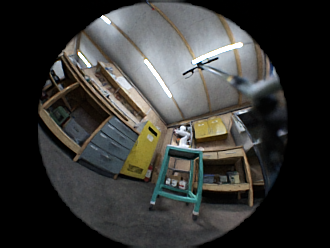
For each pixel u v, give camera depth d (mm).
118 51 1154
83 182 195
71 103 542
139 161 1128
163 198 578
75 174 188
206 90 1519
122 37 780
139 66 1568
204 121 1768
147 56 1294
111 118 781
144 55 1269
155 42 950
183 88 1830
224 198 483
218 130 1268
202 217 199
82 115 736
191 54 1014
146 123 1541
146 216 206
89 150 469
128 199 341
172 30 633
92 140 526
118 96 1454
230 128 1199
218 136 1247
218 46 612
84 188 158
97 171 485
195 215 207
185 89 1835
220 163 856
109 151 664
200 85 1580
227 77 179
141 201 386
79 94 656
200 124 1759
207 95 1628
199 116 2372
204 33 497
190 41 771
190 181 646
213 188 512
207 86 1520
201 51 883
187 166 1419
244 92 112
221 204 335
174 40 843
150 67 1407
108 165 597
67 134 330
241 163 671
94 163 471
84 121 763
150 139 1517
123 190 456
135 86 2041
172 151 857
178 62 1283
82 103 723
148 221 162
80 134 589
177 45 933
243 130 611
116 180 605
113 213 129
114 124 804
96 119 952
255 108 77
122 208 205
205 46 749
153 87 2079
